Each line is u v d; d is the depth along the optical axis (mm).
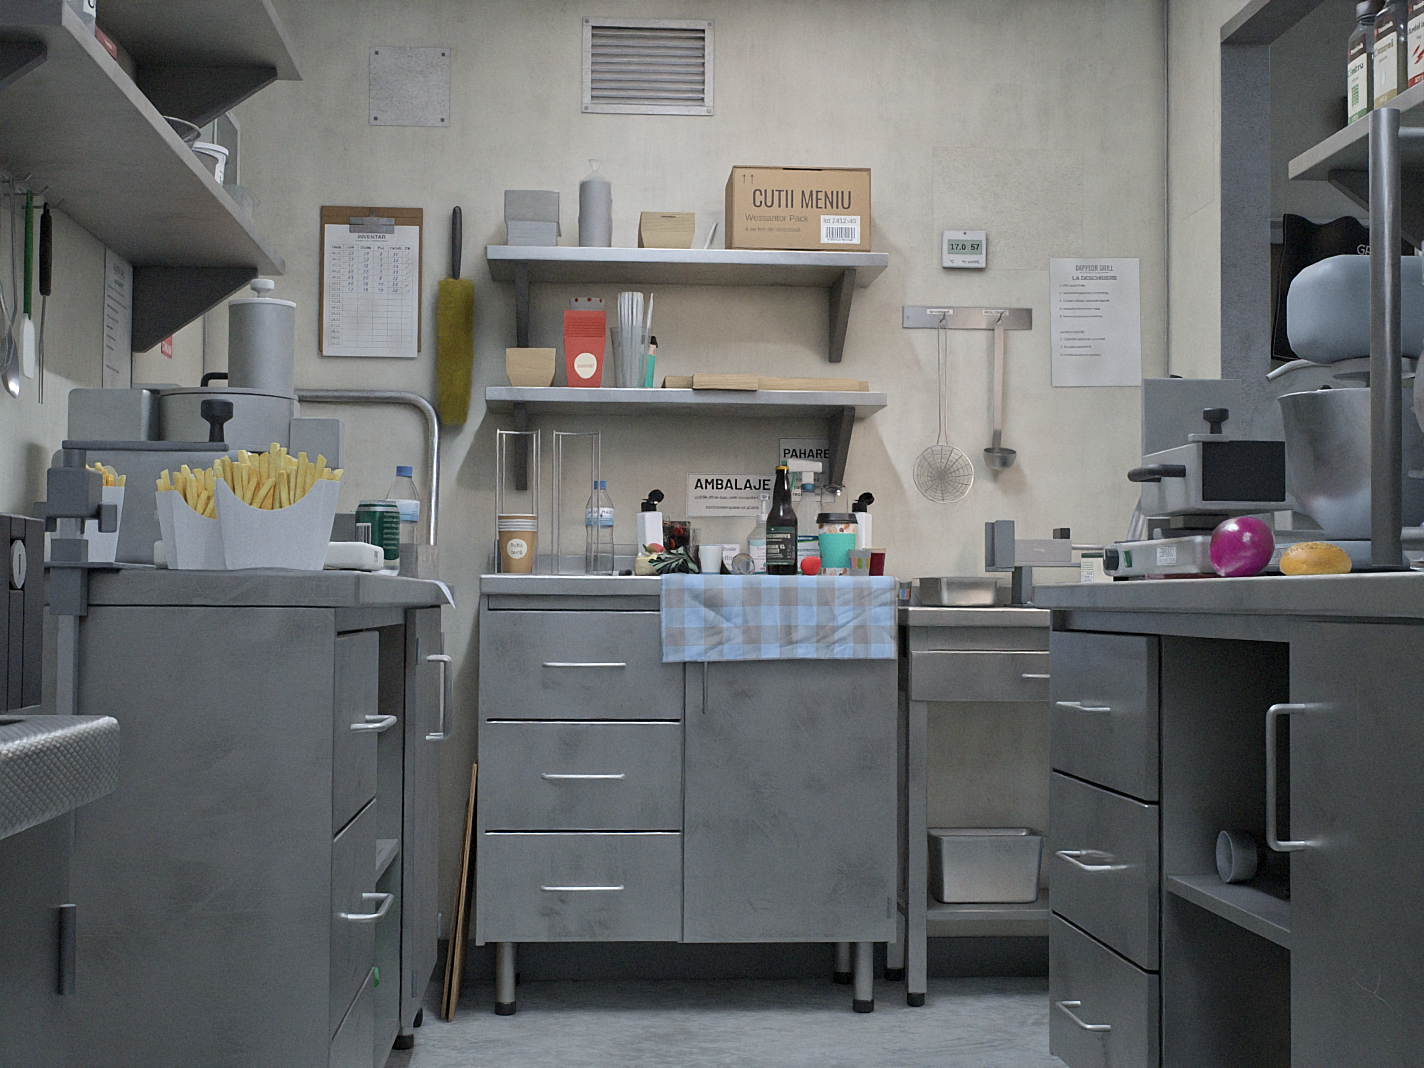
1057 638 3003
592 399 4131
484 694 3959
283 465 2159
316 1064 2073
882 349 4471
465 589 4386
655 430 4428
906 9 4503
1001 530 4234
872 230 4479
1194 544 2587
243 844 2075
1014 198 4504
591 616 3980
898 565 4456
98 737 942
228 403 2071
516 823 3954
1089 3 4533
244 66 3671
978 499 4474
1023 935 4446
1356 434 2302
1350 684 1873
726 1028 3877
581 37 4448
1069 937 2914
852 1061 3606
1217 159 4178
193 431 2920
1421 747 1715
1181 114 4428
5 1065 878
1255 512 2682
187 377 4183
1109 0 4537
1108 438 4500
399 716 3169
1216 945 2523
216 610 2082
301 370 4378
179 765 2074
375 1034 3041
